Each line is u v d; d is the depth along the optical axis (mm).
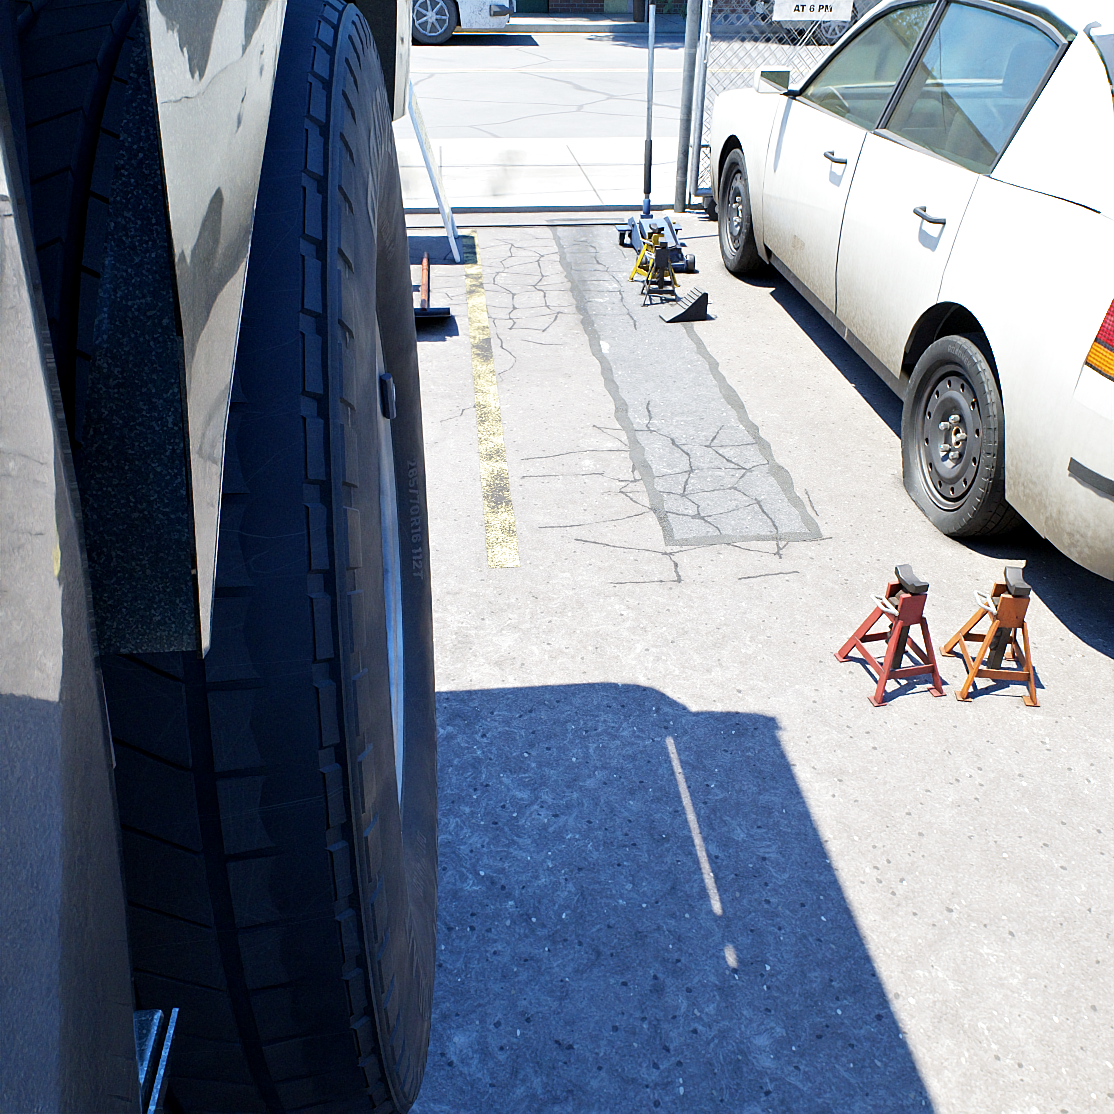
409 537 1005
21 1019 143
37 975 149
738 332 4573
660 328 4608
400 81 986
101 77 452
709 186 6220
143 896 404
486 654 2534
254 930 420
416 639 999
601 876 1946
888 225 3330
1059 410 2423
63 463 153
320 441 401
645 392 3972
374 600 440
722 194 5409
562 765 2202
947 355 2997
